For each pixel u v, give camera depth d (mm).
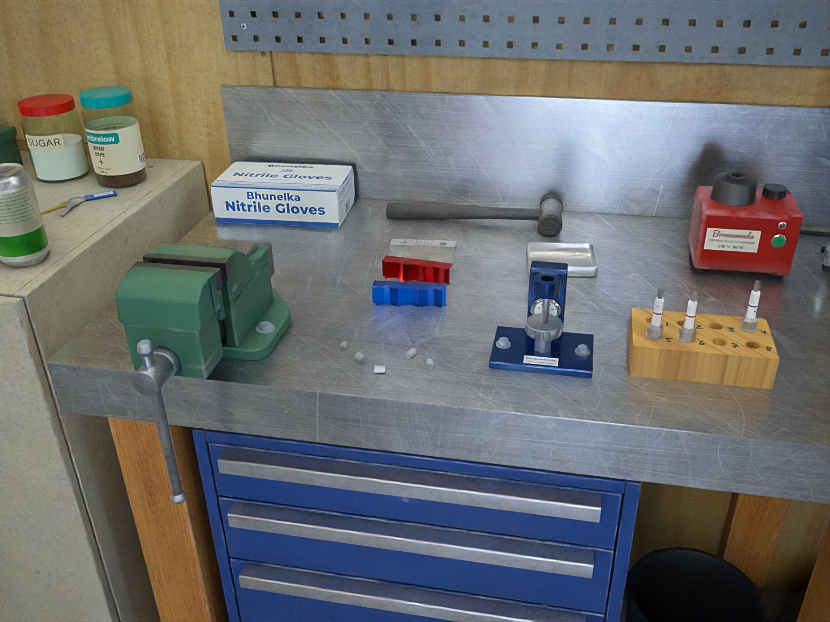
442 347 984
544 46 1232
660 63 1228
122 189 1335
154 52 1384
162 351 858
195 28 1349
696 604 1379
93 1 1361
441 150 1344
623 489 964
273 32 1306
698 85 1232
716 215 1093
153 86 1416
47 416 1089
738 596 1304
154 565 1200
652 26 1187
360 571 1130
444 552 1041
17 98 1483
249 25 1308
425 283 1076
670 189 1298
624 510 980
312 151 1392
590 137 1283
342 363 957
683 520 1654
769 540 1563
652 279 1132
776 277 1124
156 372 835
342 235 1280
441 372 937
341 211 1311
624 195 1319
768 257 1107
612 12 1188
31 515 1201
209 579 1221
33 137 1324
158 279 853
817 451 815
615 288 1110
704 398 884
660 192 1304
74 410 1001
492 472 992
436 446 912
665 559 1344
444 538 1043
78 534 1200
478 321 1038
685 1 1162
